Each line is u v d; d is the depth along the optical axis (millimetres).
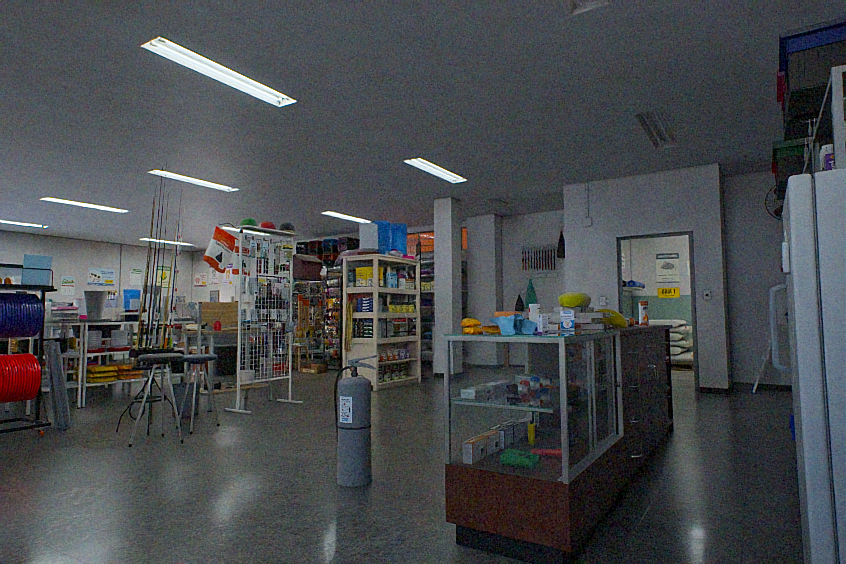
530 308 2752
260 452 3927
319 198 8761
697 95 4789
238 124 5410
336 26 3605
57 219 10557
